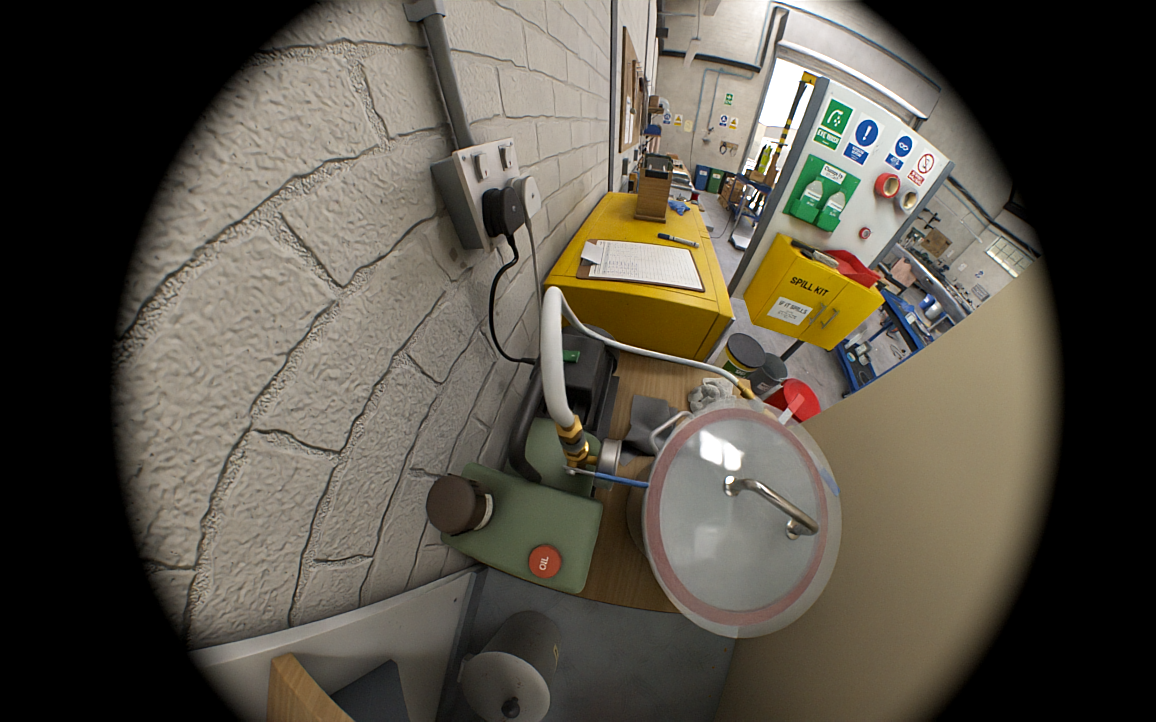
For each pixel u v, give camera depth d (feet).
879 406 0.693
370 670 0.339
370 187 0.343
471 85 0.410
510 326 1.368
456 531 0.559
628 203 2.560
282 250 0.215
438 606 0.789
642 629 1.078
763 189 8.824
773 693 0.544
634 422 1.722
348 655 0.290
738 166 12.872
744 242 9.050
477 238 0.738
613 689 0.862
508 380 1.503
